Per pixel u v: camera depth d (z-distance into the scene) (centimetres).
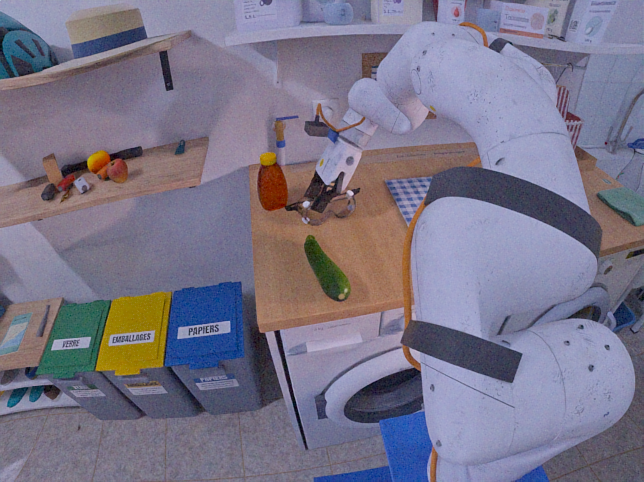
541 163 22.8
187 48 85.2
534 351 21.0
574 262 20.9
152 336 113.1
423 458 42.8
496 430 18.5
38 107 82.2
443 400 21.0
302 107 104.1
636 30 101.8
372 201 92.7
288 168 108.9
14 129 83.9
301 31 68.1
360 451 122.9
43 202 80.6
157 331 114.9
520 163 23.7
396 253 76.7
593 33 82.2
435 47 28.7
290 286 70.3
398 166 107.6
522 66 30.6
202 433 128.7
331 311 65.1
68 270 121.7
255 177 105.4
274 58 92.4
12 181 93.4
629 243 75.8
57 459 113.5
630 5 95.9
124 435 124.3
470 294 20.0
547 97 23.9
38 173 94.6
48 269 119.0
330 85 101.3
